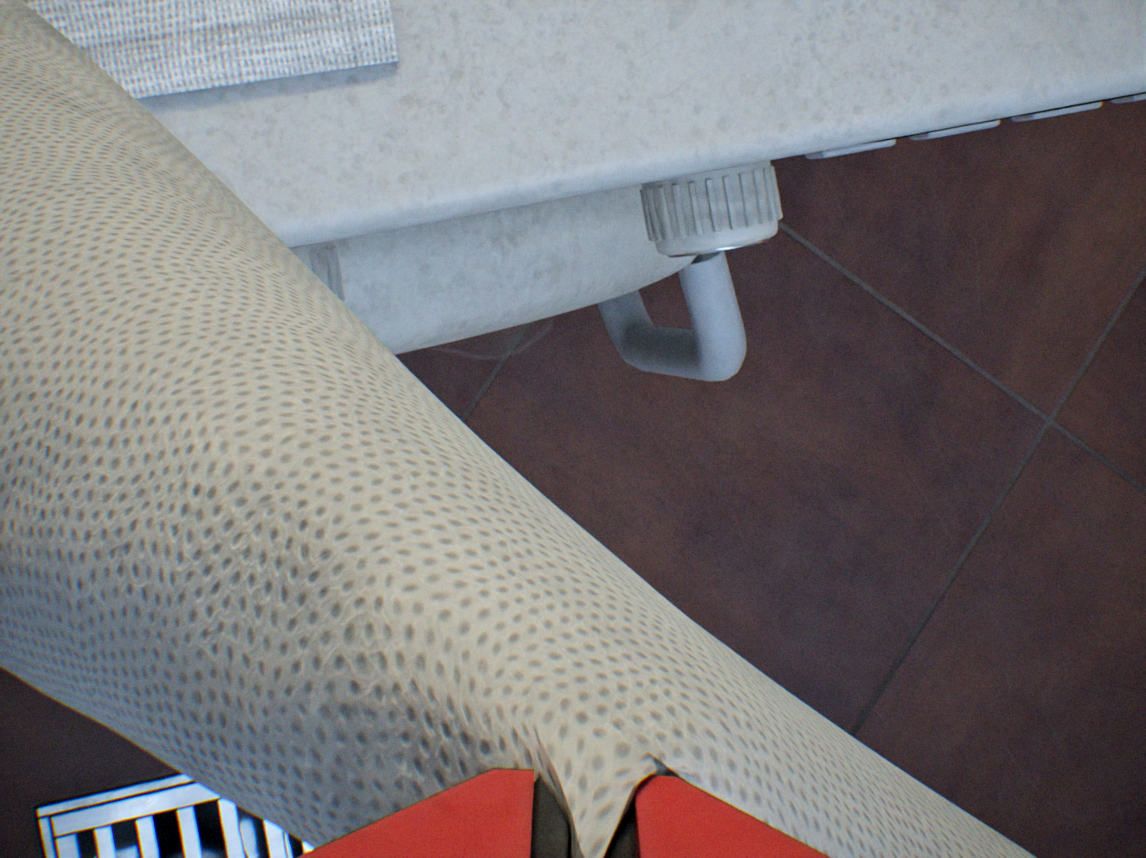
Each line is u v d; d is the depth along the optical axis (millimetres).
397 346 758
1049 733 1506
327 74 544
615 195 804
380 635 157
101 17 528
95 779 1366
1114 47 590
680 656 160
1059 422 1506
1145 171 1520
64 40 341
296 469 176
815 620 1469
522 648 149
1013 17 583
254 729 171
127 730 201
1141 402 1520
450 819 129
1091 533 1512
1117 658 1517
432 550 162
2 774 1354
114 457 192
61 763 1362
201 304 209
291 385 191
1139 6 591
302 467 176
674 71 563
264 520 172
